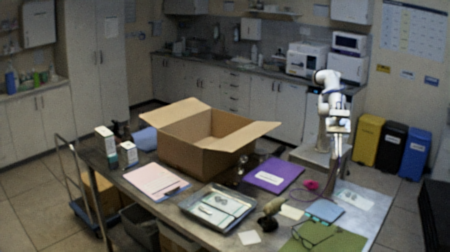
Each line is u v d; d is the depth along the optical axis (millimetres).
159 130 1709
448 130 2573
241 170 1679
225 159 1691
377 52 3395
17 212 2511
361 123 3449
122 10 3952
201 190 1482
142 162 1767
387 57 3327
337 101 1377
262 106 4031
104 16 3766
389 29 3203
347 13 3208
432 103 3083
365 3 3027
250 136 1587
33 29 3283
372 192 1487
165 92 5223
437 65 2921
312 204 1403
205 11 4833
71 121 3760
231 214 1358
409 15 2978
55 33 3646
